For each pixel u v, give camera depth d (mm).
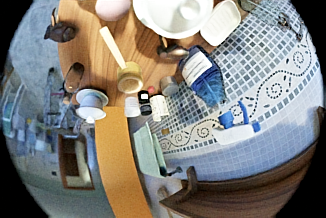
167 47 185
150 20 92
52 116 1357
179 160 356
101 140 579
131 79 206
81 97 244
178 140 375
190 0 61
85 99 221
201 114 298
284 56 75
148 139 427
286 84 83
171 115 424
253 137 152
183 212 133
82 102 215
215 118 254
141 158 467
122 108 820
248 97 176
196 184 247
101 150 539
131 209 362
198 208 132
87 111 213
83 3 62
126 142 679
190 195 213
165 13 81
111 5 68
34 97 673
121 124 737
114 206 326
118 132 687
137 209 380
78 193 1111
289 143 59
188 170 280
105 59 184
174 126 403
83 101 216
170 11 78
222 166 206
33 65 367
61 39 73
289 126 70
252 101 166
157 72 275
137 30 151
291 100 72
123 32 146
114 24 125
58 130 522
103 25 118
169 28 104
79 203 739
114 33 141
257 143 139
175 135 393
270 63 117
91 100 227
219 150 227
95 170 1877
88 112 216
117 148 614
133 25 140
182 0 60
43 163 823
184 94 367
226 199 119
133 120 866
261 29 112
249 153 151
